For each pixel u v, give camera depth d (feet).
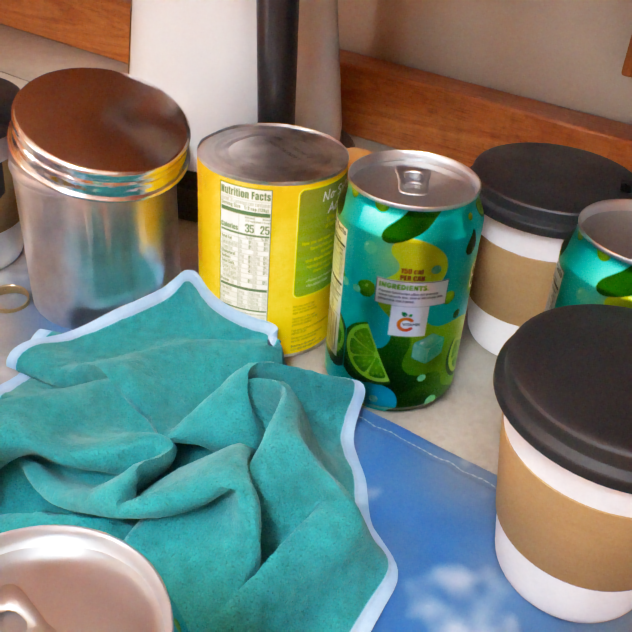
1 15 2.904
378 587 1.008
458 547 1.086
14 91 1.473
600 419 0.815
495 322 1.401
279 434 1.014
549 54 1.957
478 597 1.022
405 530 1.105
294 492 1.013
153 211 1.348
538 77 1.998
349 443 1.222
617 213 1.150
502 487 0.971
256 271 1.302
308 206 1.255
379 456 1.217
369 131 2.220
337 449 1.203
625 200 1.155
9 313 1.463
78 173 1.212
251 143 1.341
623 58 1.864
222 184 1.243
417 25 2.121
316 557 0.953
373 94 2.160
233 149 1.314
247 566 0.927
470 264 1.188
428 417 1.303
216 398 1.129
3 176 1.463
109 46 2.657
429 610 1.003
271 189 1.222
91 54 2.713
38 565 0.596
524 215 1.241
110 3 2.568
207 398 1.138
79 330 1.370
